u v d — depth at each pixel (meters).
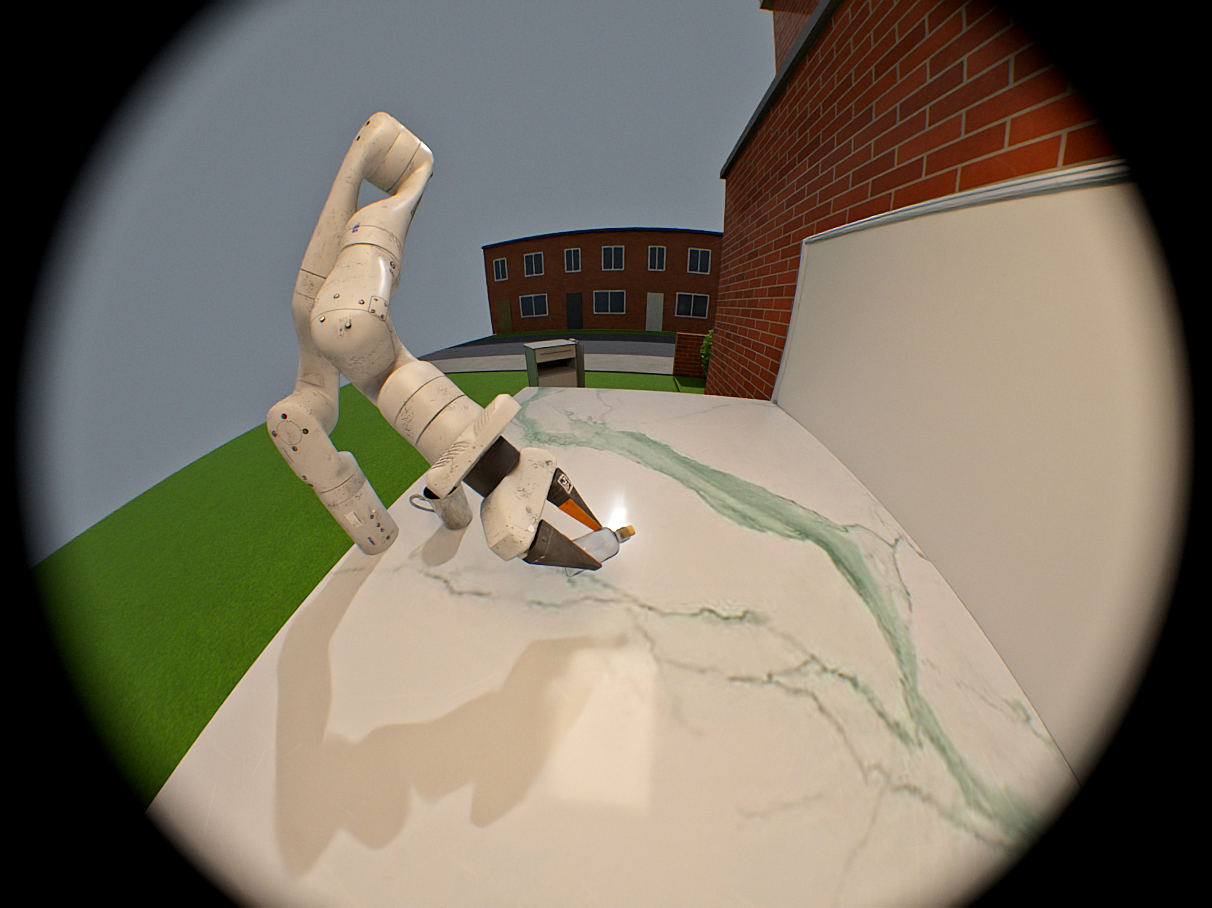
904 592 0.238
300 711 0.107
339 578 0.290
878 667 0.166
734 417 0.880
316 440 0.236
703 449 0.684
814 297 0.691
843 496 0.473
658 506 0.495
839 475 0.546
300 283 0.160
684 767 0.137
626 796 0.116
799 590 0.301
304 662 0.159
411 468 1.987
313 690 0.136
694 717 0.181
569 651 0.259
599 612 0.308
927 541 0.283
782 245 0.984
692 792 0.114
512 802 0.105
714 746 0.150
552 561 0.202
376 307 0.140
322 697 0.134
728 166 1.399
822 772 0.095
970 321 0.191
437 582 0.328
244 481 1.530
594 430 0.789
